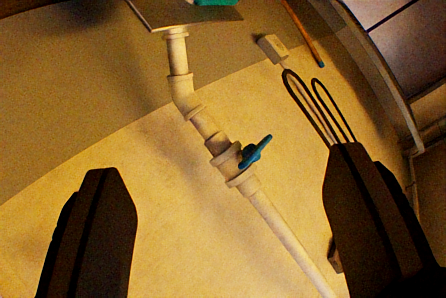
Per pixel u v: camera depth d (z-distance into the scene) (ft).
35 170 0.906
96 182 0.188
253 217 1.606
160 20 0.805
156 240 1.155
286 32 3.550
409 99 6.419
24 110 0.946
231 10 1.189
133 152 1.264
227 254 1.371
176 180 1.363
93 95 1.228
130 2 0.749
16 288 0.657
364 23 9.680
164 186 1.303
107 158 1.160
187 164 1.451
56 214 0.904
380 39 9.621
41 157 0.943
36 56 1.061
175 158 1.415
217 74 1.969
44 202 0.887
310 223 1.973
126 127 1.291
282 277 1.552
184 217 1.303
